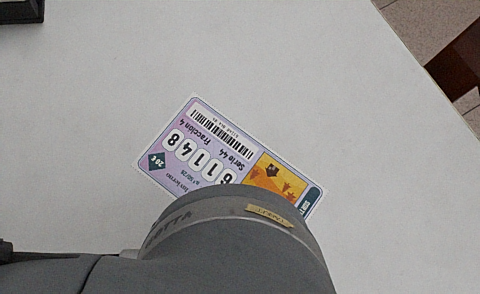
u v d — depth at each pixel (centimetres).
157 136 33.5
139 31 36.3
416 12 133.7
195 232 17.1
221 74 35.5
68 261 14.1
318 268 16.8
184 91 34.9
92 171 32.6
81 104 34.1
